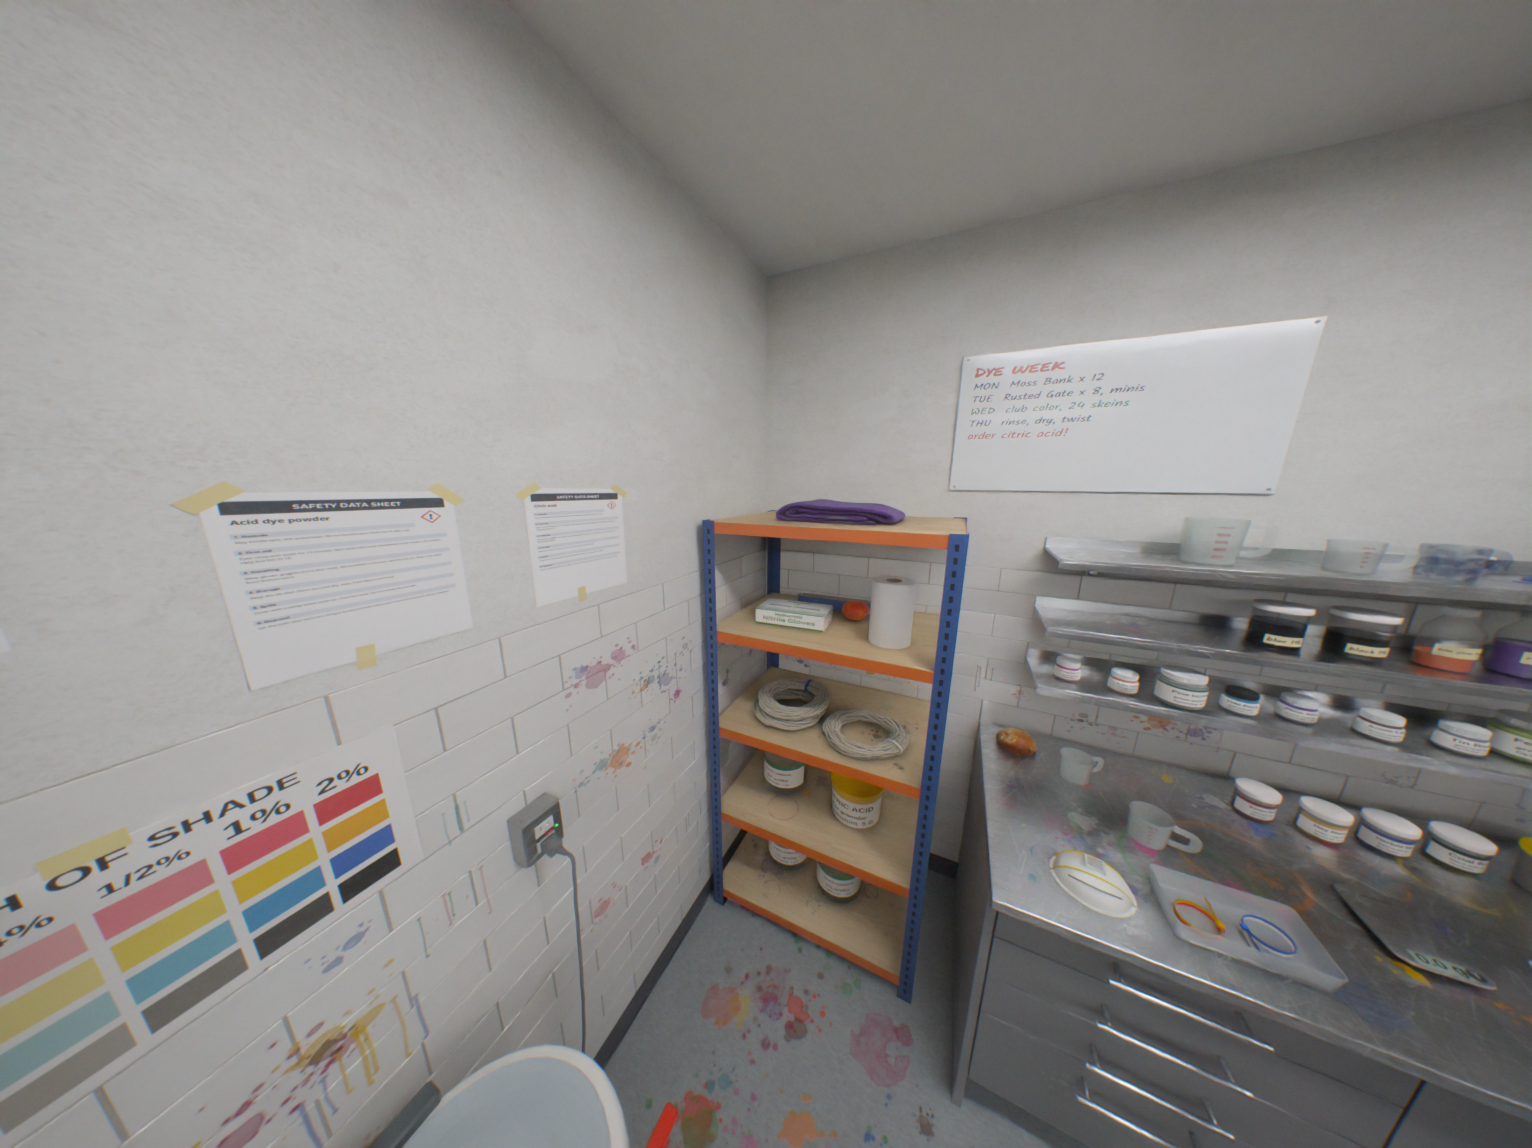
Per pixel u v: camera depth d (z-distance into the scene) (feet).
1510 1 1.857
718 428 3.846
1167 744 3.688
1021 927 2.583
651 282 2.880
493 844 2.239
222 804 1.355
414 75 1.617
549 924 2.643
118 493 1.143
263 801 1.438
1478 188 2.450
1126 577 3.578
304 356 1.432
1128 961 2.222
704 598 3.908
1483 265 2.497
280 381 1.388
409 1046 1.962
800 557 4.881
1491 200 2.440
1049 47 2.063
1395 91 2.284
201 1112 1.391
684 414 3.367
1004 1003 2.747
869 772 3.410
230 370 1.293
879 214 3.356
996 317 3.593
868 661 3.196
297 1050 1.594
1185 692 3.063
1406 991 2.048
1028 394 3.581
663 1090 3.177
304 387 1.440
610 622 2.847
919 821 3.285
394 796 1.791
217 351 1.267
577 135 2.263
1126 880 2.614
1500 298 2.496
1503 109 2.363
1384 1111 1.979
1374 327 2.722
